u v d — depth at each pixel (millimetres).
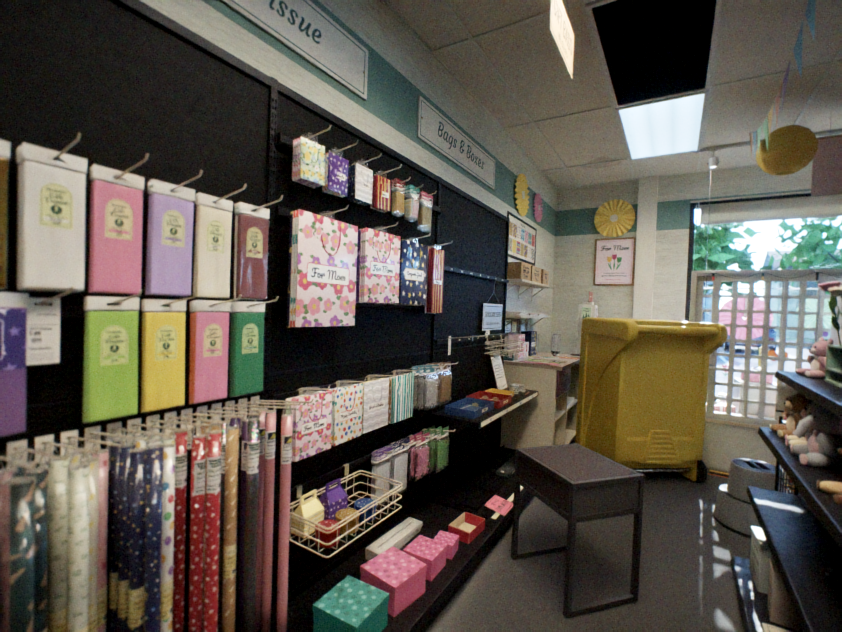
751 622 1612
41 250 893
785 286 3392
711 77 2675
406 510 2357
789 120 3223
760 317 3691
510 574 2101
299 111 1584
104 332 1009
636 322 3187
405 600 1631
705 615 1852
